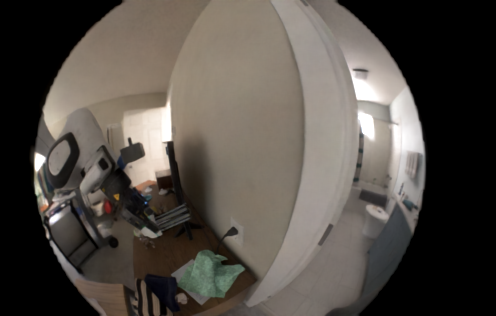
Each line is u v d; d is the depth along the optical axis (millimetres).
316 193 125
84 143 81
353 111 117
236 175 301
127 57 475
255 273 301
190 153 643
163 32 386
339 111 80
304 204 142
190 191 841
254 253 289
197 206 749
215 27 224
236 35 173
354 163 140
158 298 137
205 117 399
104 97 933
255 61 168
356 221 969
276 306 380
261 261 265
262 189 232
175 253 376
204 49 325
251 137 232
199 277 264
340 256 609
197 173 589
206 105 378
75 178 70
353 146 137
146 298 109
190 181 769
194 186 698
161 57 770
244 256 344
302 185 143
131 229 1209
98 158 103
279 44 111
